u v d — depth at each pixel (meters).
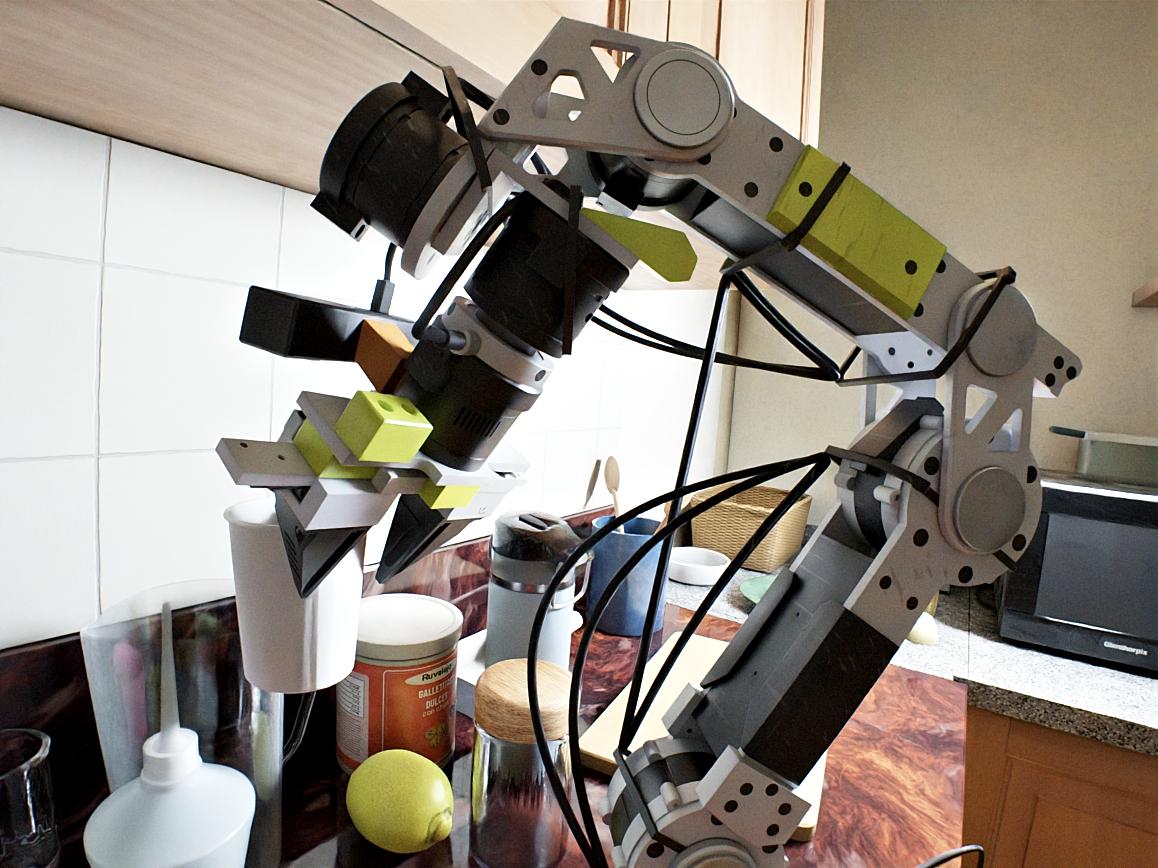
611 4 0.428
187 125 0.409
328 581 0.301
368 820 0.437
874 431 0.315
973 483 0.270
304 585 0.283
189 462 0.509
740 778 0.271
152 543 0.488
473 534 0.825
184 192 0.481
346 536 0.271
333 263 0.608
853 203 0.258
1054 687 0.795
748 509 1.278
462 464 0.282
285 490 0.249
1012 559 0.288
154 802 0.476
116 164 0.437
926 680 0.810
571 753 0.282
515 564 0.524
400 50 0.299
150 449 0.481
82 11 0.265
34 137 0.392
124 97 0.363
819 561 0.321
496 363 0.262
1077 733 0.741
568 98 0.306
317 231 0.589
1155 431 1.112
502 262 0.257
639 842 0.280
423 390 0.270
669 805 0.281
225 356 0.527
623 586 0.911
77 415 0.434
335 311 0.272
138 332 0.465
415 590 0.730
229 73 0.329
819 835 0.504
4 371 0.394
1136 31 1.106
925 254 0.264
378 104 0.238
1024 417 0.275
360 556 0.322
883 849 0.487
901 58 1.367
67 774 0.433
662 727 0.642
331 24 0.276
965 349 0.268
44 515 0.421
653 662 0.801
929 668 0.849
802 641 0.288
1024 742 0.792
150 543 0.486
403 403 0.251
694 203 0.312
